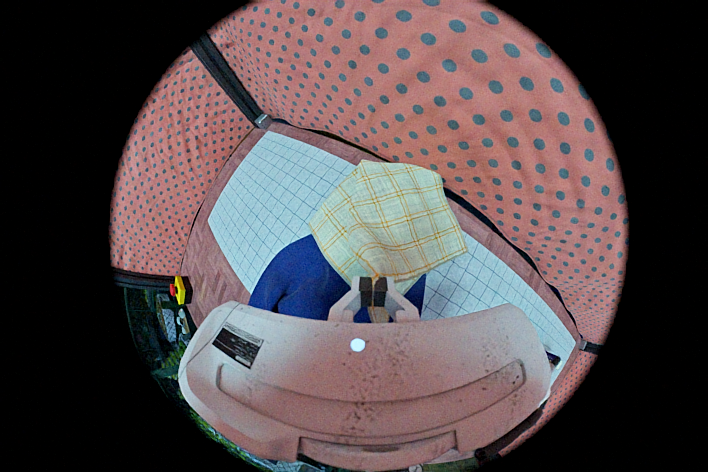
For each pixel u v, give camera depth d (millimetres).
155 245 152
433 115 129
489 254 208
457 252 214
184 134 140
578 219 61
